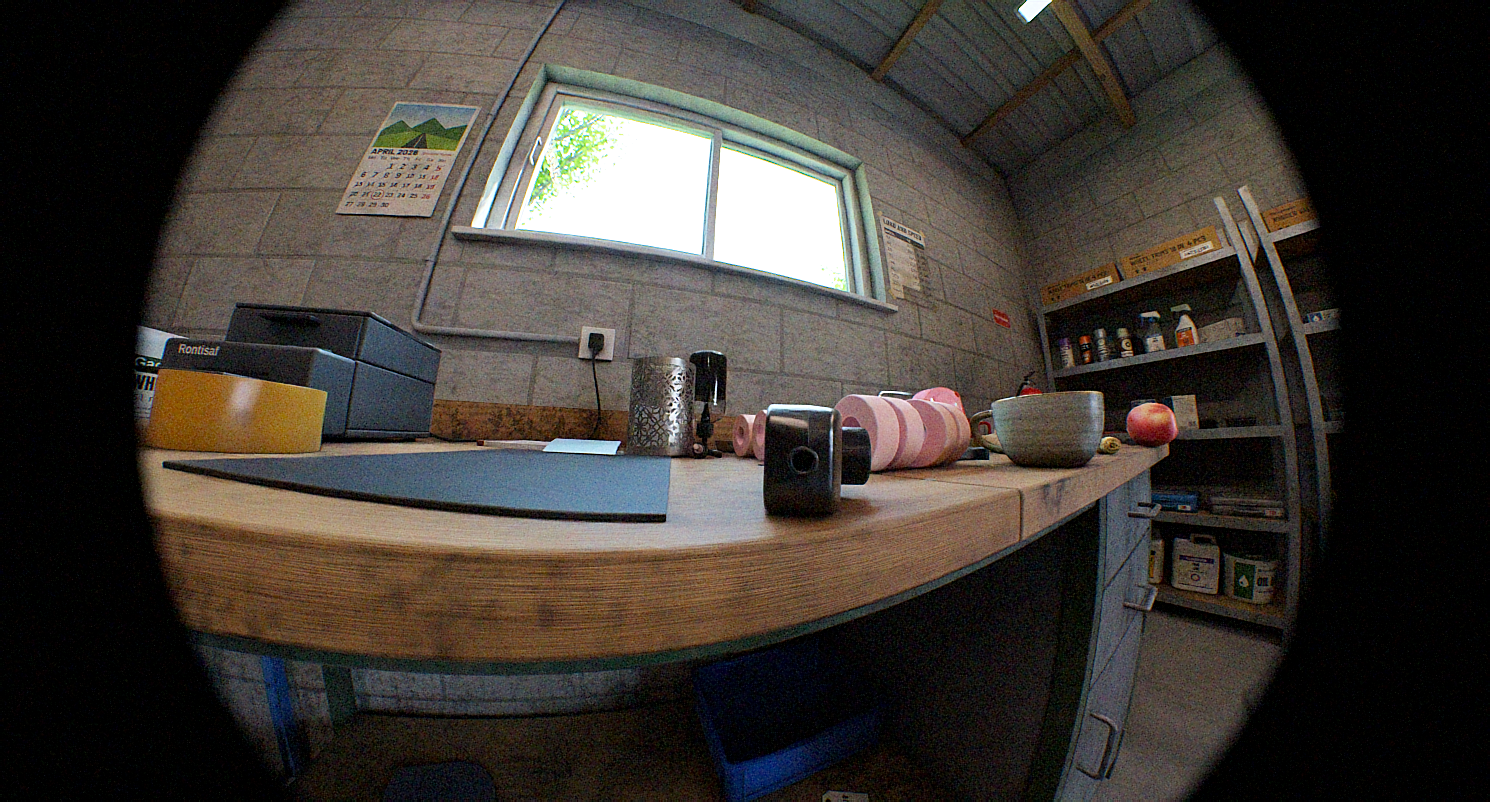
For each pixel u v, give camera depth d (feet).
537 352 2.197
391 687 1.384
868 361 3.358
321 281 1.563
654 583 0.218
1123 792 0.970
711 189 3.253
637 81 2.828
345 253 1.651
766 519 0.327
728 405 2.695
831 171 4.077
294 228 1.464
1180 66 2.443
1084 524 0.964
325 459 0.360
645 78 2.869
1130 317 4.091
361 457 0.444
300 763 0.872
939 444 0.812
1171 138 2.931
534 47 2.411
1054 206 5.283
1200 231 2.404
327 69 1.521
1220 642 1.749
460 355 1.973
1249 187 2.078
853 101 4.256
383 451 0.656
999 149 5.660
